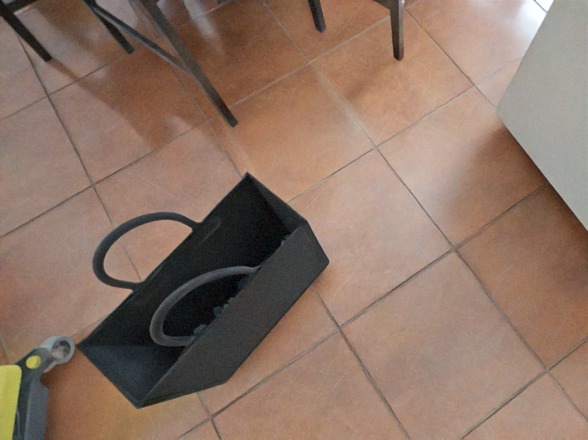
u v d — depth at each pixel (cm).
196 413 84.8
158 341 46.7
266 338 89.0
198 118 106.6
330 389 85.4
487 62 109.3
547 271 91.6
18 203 100.7
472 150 101.4
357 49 111.8
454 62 109.6
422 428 82.6
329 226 96.5
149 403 56.4
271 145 103.5
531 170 99.3
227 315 59.8
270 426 83.6
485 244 94.0
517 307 89.4
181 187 100.7
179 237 96.7
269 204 75.9
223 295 87.6
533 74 80.0
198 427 84.2
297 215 61.9
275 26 115.1
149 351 70.8
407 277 92.2
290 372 86.7
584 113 73.1
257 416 84.2
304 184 99.9
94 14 99.7
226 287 86.0
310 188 99.8
